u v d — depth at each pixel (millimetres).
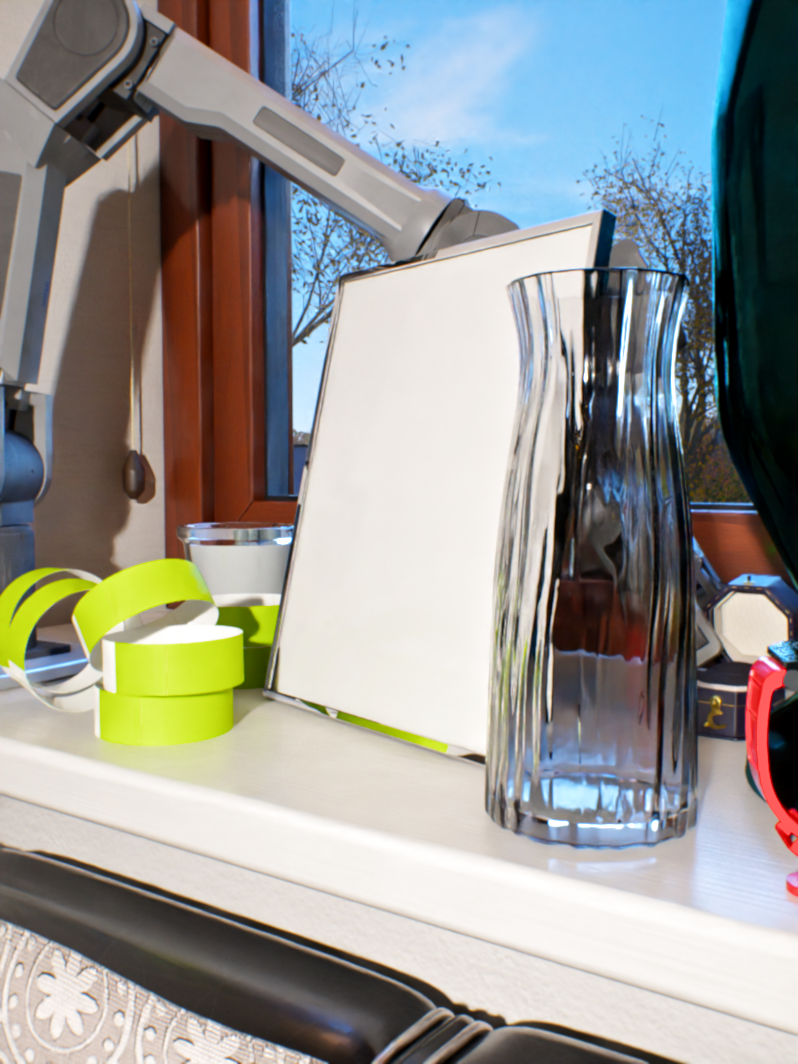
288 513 935
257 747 511
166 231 991
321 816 410
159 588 526
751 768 341
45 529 907
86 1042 325
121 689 512
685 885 341
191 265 973
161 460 1010
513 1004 398
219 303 972
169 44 649
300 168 646
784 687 323
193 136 964
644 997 367
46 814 563
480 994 406
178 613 589
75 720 566
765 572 693
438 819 405
